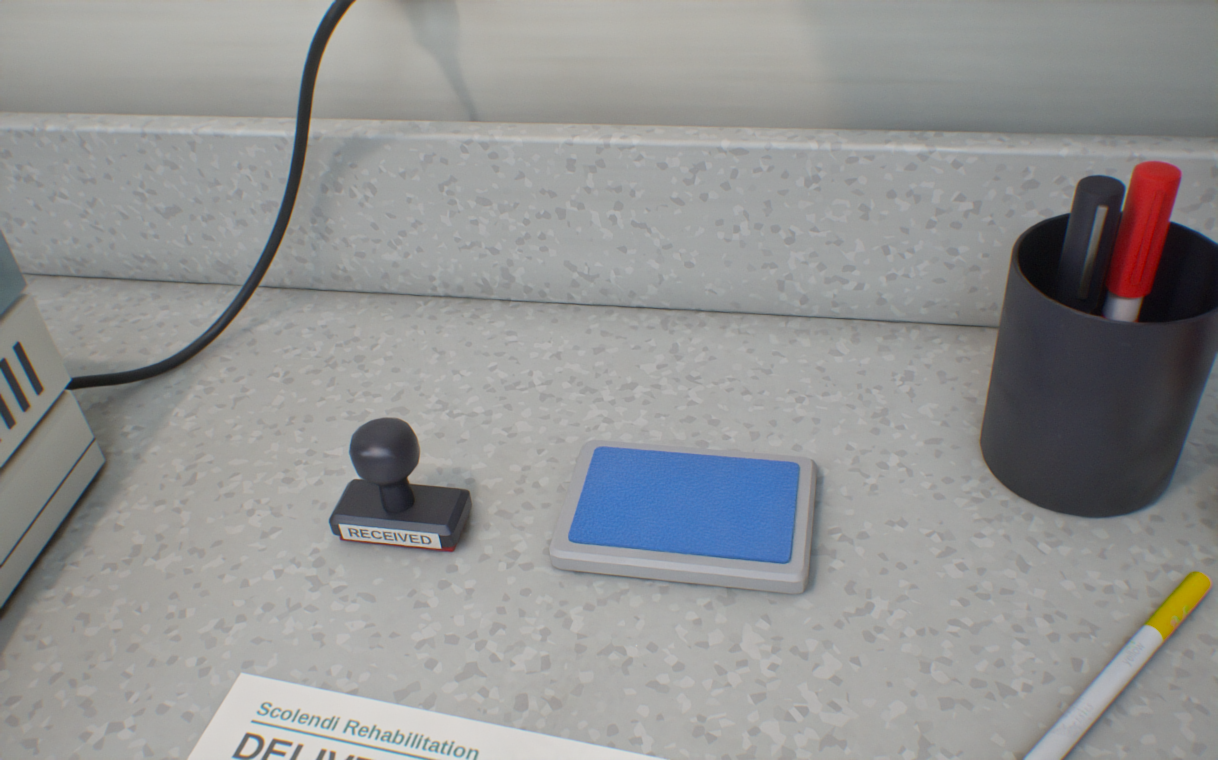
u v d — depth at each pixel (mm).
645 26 544
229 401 567
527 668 425
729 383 547
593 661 425
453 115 598
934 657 414
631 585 453
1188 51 500
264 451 535
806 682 410
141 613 462
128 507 512
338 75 597
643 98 569
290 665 435
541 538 477
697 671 418
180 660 441
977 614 428
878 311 570
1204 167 488
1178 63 504
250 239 625
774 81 549
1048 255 464
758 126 566
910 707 399
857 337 567
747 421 524
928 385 534
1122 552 445
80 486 512
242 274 643
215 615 458
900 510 473
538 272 599
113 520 506
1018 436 456
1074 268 423
